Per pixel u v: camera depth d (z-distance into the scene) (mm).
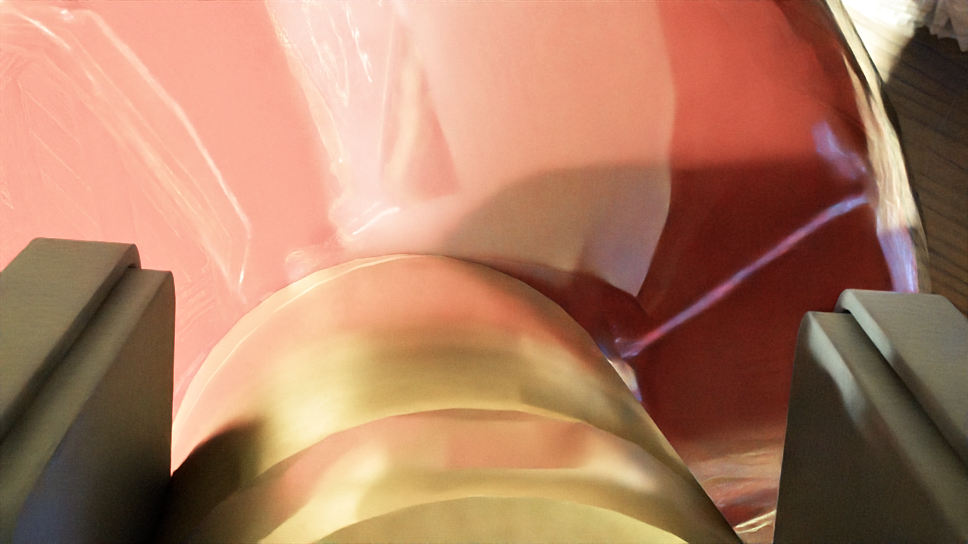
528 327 103
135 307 87
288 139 122
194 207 121
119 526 84
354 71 123
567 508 72
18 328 79
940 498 70
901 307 93
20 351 76
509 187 122
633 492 74
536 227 122
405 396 84
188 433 104
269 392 94
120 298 89
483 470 73
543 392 87
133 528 88
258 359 103
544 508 71
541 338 101
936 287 396
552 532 71
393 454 75
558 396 87
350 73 123
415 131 122
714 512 84
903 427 78
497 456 76
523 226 122
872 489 80
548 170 124
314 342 100
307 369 95
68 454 71
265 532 74
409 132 122
